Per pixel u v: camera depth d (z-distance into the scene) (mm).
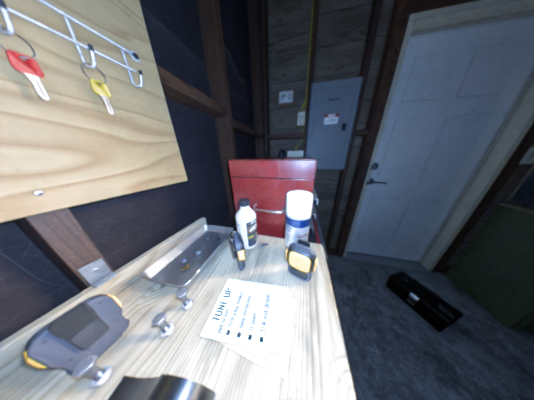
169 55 406
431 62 824
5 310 192
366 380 650
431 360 706
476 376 641
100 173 226
